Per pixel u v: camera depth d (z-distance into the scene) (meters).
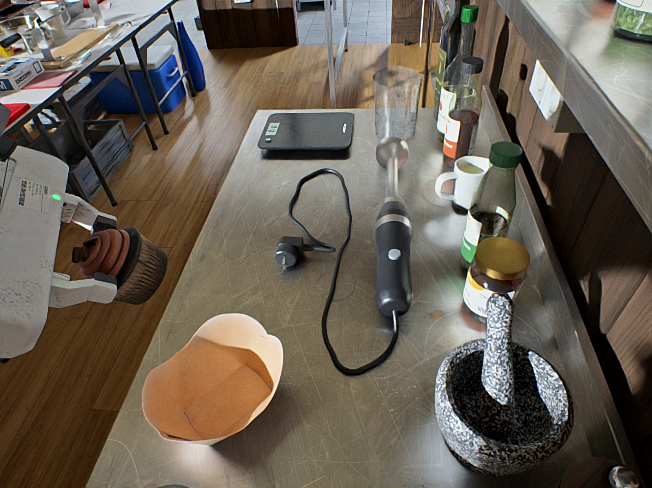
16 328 0.250
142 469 0.502
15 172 0.337
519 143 0.875
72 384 1.601
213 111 3.181
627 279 0.482
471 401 0.512
